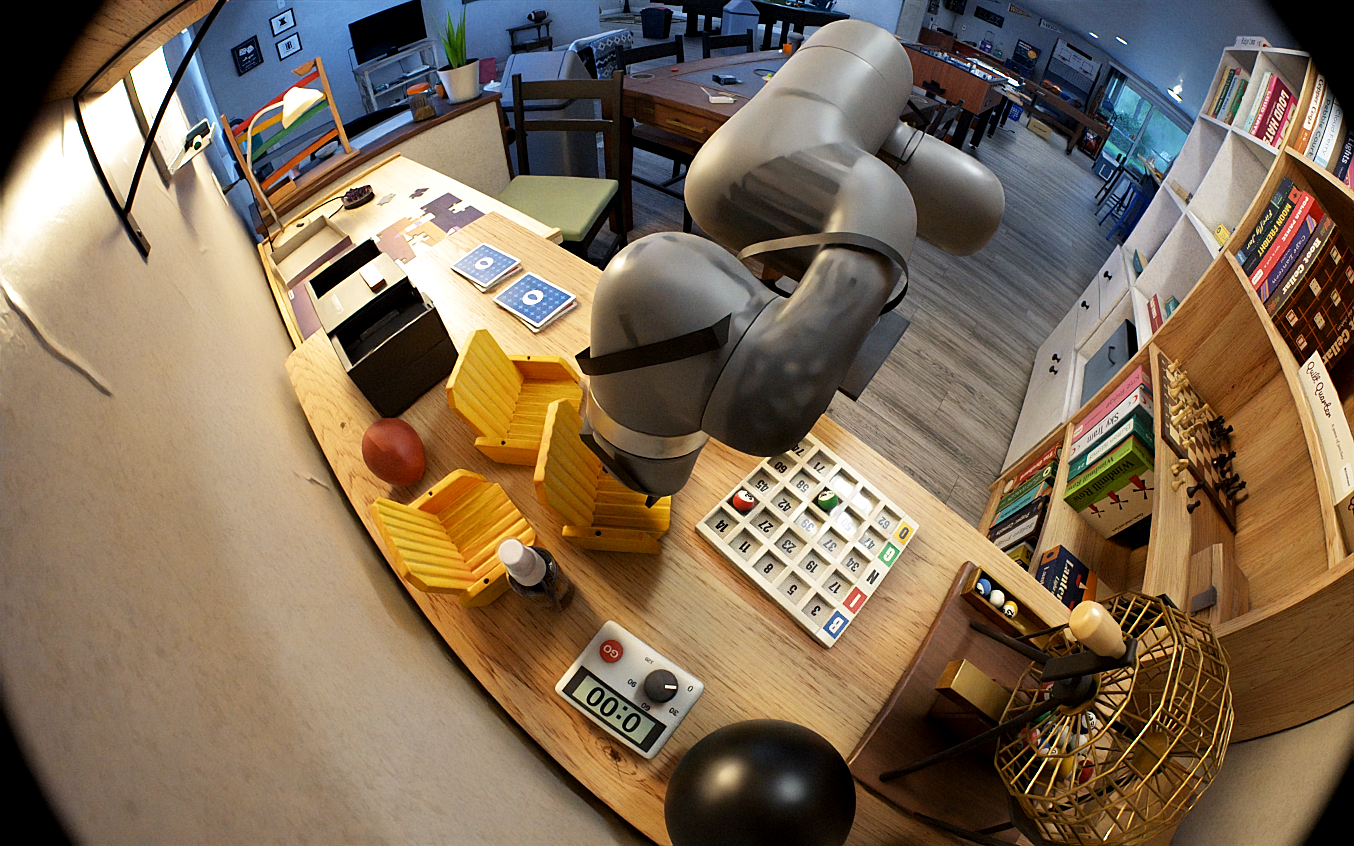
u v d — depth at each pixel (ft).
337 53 7.478
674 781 0.748
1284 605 0.433
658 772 0.933
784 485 1.299
